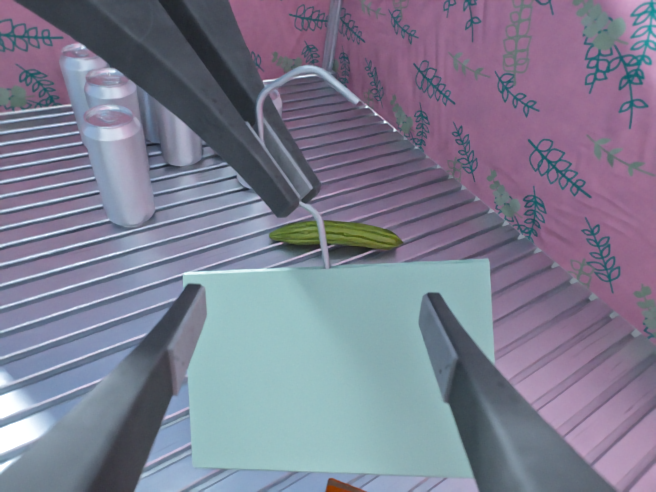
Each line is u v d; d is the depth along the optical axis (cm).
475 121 73.4
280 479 40.7
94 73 59.0
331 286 15.3
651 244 55.6
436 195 77.0
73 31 12.4
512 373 52.3
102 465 6.1
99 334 48.5
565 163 62.2
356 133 87.7
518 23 62.2
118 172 53.7
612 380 53.6
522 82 64.2
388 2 82.6
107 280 54.7
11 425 40.6
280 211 13.3
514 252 68.3
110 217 59.3
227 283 15.9
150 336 9.0
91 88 56.8
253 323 15.8
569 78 58.4
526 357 54.3
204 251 60.5
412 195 75.3
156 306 52.3
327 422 15.3
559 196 64.4
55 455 6.1
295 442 15.5
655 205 53.9
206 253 59.2
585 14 54.5
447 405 14.6
